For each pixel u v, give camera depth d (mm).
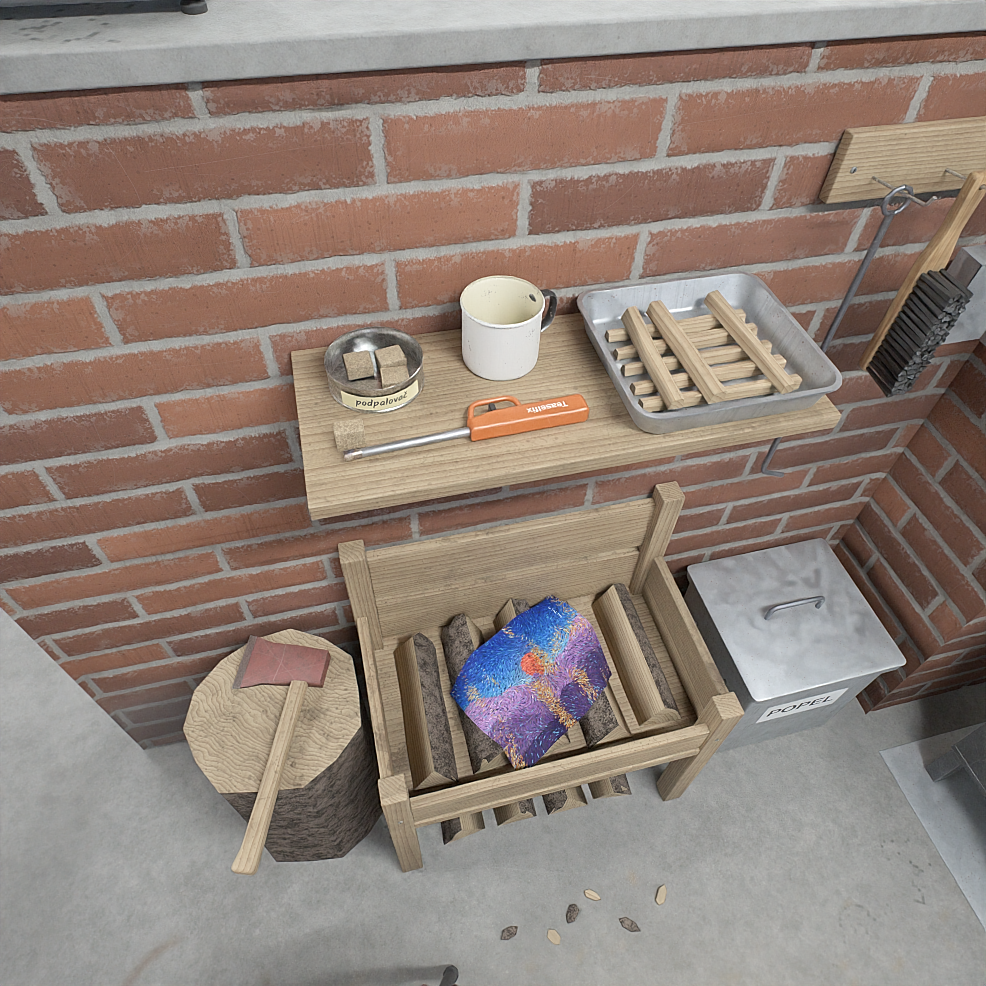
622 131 719
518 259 804
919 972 1275
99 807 1410
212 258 713
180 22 590
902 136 784
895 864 1388
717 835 1412
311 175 675
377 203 713
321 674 1130
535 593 1344
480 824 1401
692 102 715
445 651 1312
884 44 719
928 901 1348
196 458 909
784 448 1234
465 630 1280
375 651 1318
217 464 924
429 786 1162
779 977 1264
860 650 1311
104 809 1408
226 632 1230
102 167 625
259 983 1235
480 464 713
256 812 1001
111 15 596
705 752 1234
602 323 865
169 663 1263
